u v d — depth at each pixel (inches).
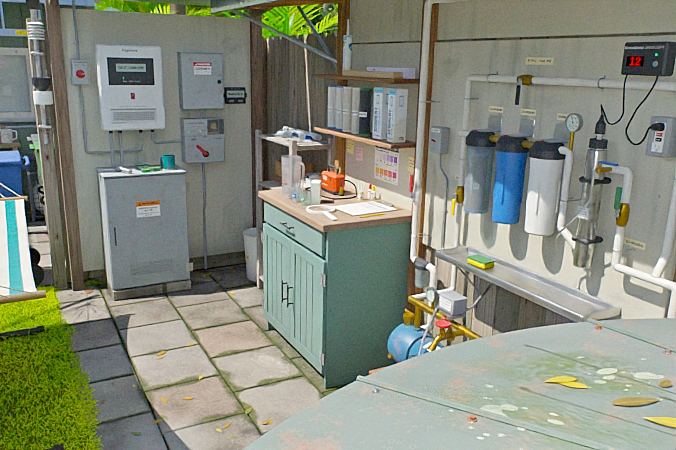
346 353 123.36
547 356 39.42
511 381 35.58
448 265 116.47
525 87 93.42
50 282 177.67
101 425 109.31
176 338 143.92
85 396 118.55
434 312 100.57
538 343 42.32
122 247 163.05
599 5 81.10
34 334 144.52
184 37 170.96
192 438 106.10
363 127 129.01
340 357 122.89
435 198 116.35
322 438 31.19
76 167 165.82
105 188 157.49
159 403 116.70
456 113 108.37
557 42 87.20
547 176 86.27
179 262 171.50
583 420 29.84
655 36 74.13
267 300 145.31
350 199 134.13
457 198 107.09
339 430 31.80
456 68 107.13
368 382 37.39
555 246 85.28
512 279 94.95
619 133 79.86
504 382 35.52
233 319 155.05
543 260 93.79
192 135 174.21
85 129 163.58
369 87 134.02
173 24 168.77
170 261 170.04
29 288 100.59
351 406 34.48
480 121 103.08
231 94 179.88
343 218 117.71
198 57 169.78
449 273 116.45
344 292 119.55
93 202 170.04
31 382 123.24
